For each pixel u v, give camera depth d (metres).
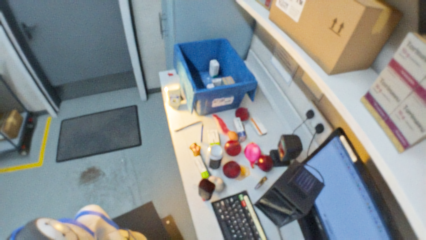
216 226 0.704
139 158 1.816
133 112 2.141
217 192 0.790
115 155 1.811
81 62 1.895
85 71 1.993
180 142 0.925
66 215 1.406
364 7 0.327
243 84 0.888
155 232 0.821
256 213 0.742
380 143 0.352
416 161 0.326
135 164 1.774
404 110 0.314
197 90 0.850
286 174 0.621
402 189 0.286
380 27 0.386
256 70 1.259
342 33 0.399
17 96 1.717
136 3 1.501
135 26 1.658
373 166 0.582
